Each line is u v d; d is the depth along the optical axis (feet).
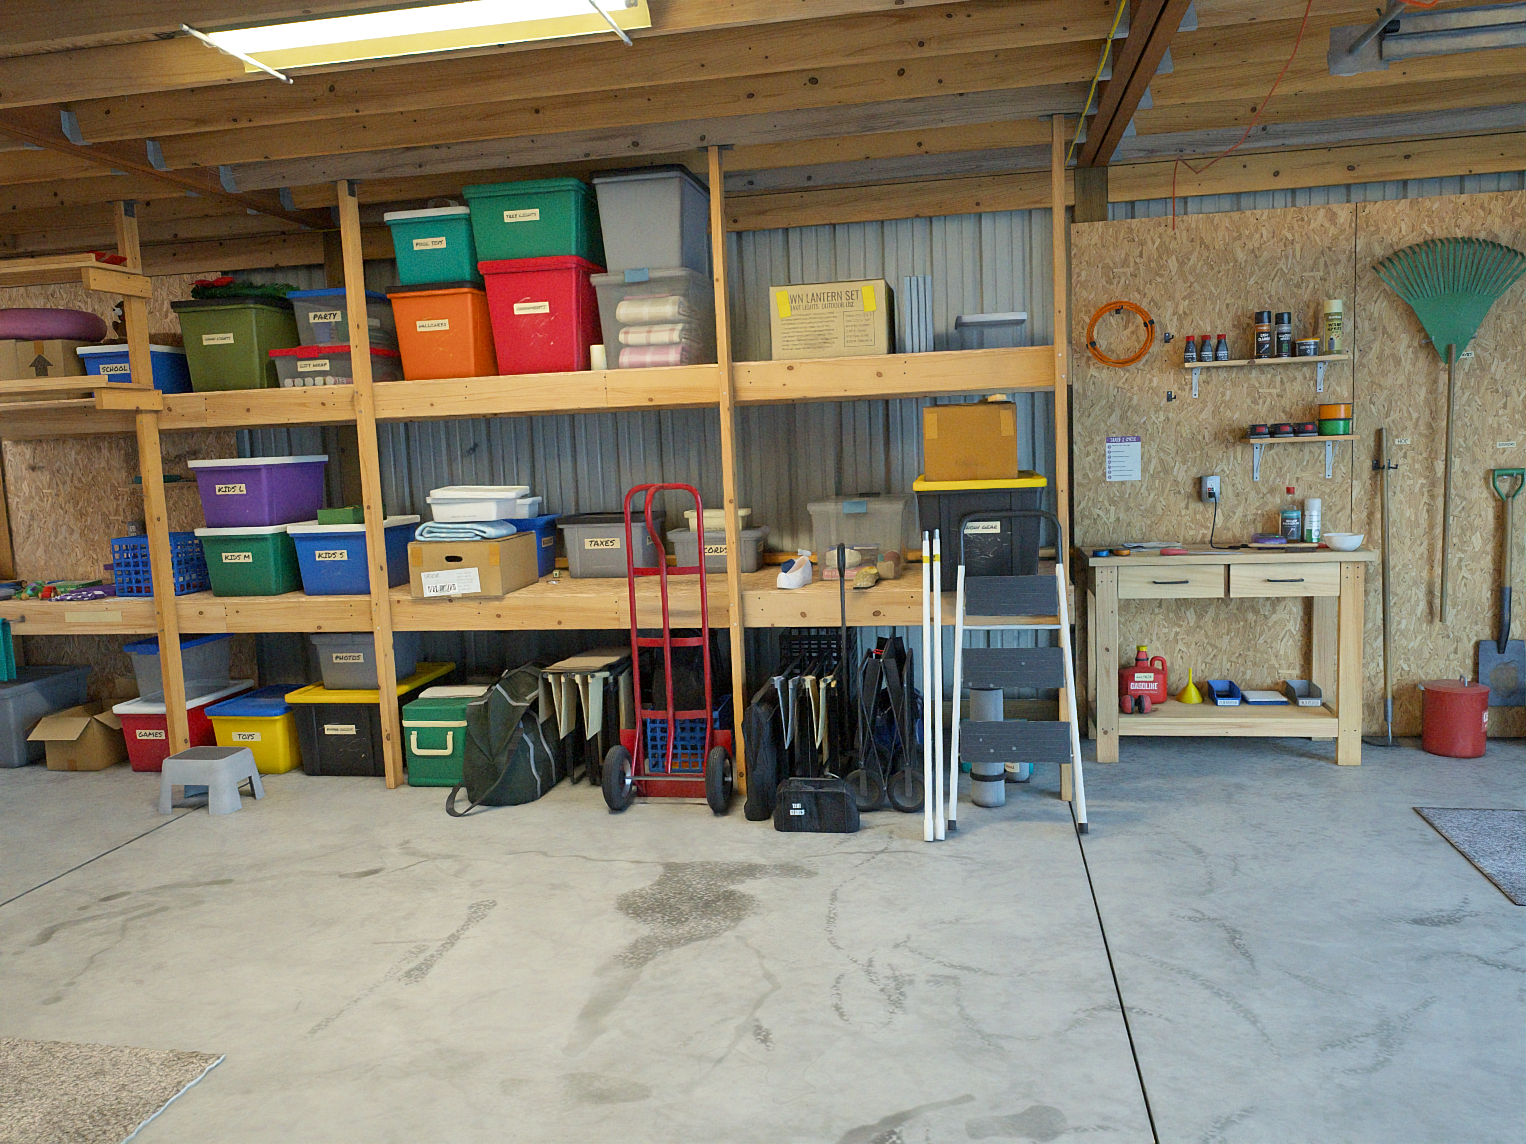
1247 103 14.548
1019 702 18.090
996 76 12.456
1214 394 16.662
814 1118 8.093
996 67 12.445
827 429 18.261
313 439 19.960
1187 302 16.580
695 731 17.588
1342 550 15.333
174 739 16.970
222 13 9.611
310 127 13.990
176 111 12.798
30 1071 9.115
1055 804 14.519
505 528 16.471
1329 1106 7.976
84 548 20.527
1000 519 14.233
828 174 16.974
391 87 12.307
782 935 11.067
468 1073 8.866
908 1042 9.042
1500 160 15.659
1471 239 15.677
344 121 13.902
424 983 10.390
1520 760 15.495
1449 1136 7.593
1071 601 14.604
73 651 20.828
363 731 16.934
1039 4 11.007
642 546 17.369
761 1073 8.692
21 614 17.547
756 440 18.495
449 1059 9.081
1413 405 16.190
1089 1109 8.061
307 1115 8.395
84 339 18.127
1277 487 16.654
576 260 15.310
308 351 16.230
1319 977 9.798
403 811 15.358
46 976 10.861
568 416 19.096
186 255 19.473
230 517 17.013
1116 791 14.924
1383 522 16.232
